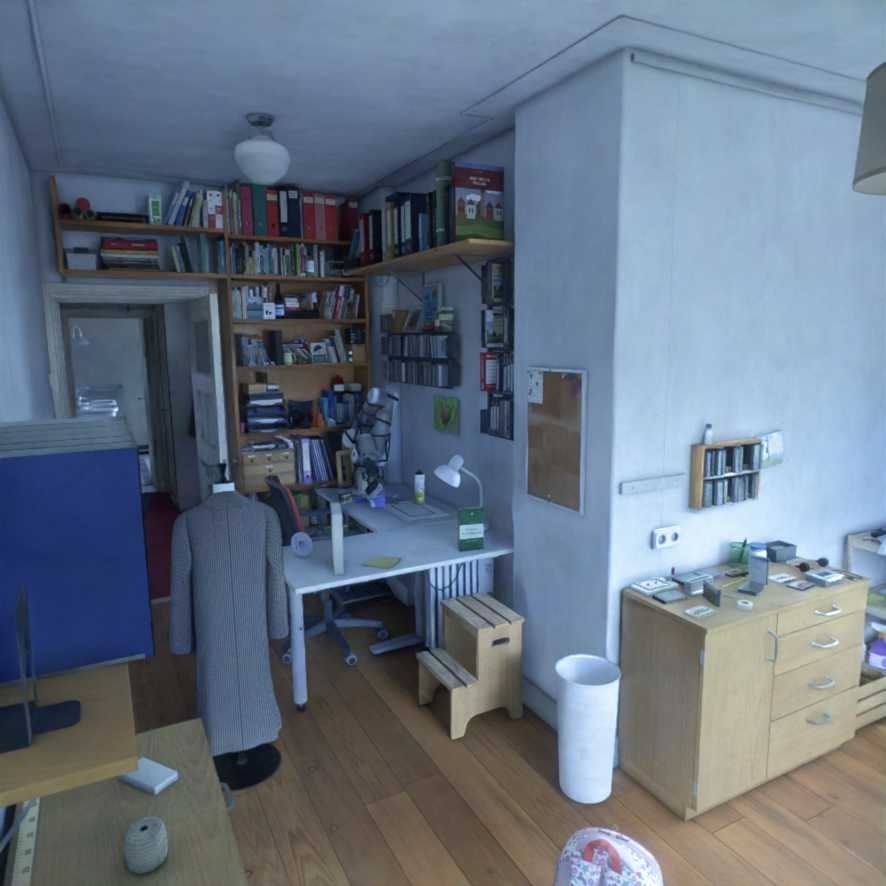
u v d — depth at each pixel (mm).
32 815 1382
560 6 2033
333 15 2071
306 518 4670
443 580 3567
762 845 2328
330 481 4702
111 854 1283
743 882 2172
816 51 2384
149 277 4095
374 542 3418
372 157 3717
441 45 2295
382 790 2635
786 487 3069
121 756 751
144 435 10383
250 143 2924
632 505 2632
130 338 10113
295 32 2183
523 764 2783
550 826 2430
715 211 2630
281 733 3023
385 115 3014
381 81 2612
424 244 3395
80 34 2178
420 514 3928
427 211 3296
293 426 4536
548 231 2790
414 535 3530
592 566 2715
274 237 4304
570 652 2897
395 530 3625
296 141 3396
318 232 4440
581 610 2804
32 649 922
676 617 2389
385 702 3268
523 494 3122
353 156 3692
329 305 4592
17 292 2626
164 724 3105
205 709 2605
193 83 2608
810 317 2988
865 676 3455
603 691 2458
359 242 4157
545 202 2791
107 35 2187
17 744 776
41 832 1342
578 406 2693
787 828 2406
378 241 3948
